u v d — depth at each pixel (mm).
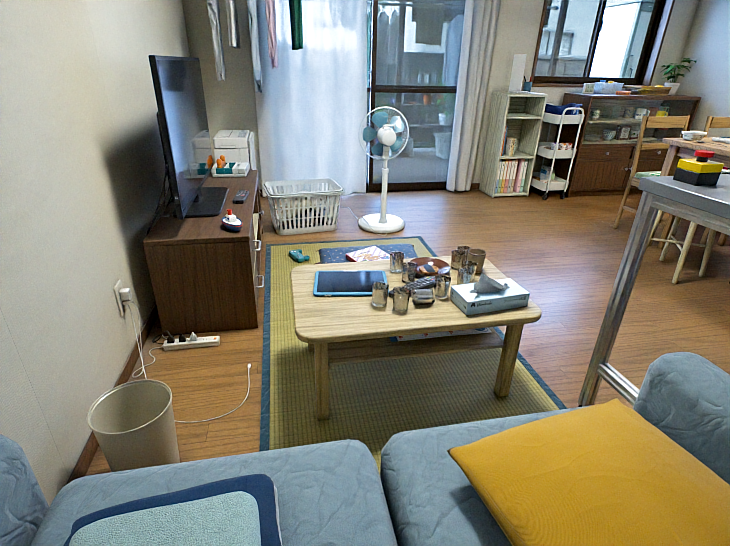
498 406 1490
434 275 1587
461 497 727
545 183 3784
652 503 593
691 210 1033
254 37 2631
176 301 1772
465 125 3735
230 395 1516
